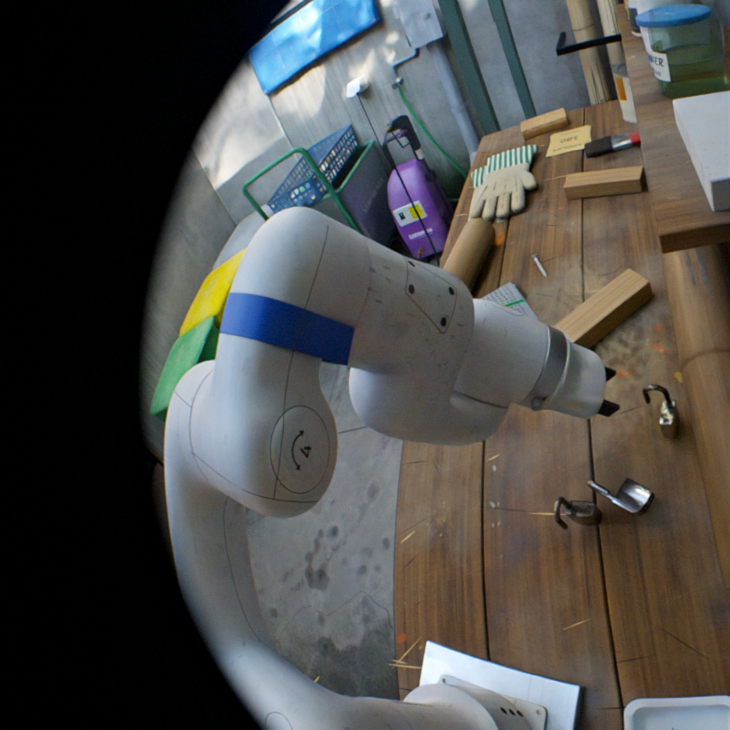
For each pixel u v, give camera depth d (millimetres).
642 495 519
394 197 1828
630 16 651
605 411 500
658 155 427
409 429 310
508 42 1378
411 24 1339
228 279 1425
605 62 1851
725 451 490
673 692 418
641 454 568
